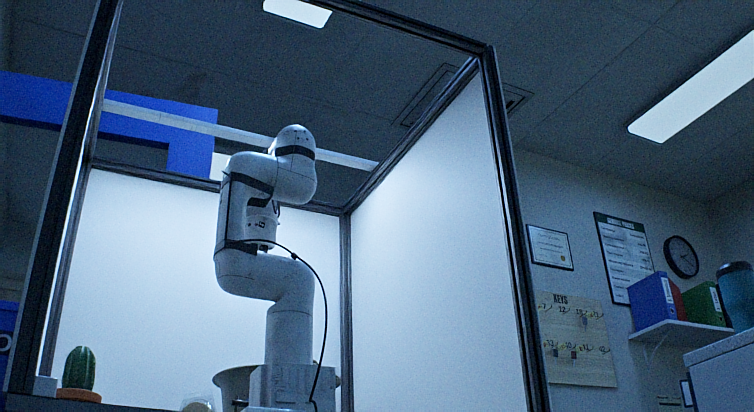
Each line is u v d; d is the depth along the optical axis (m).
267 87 3.395
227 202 1.131
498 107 1.469
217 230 1.125
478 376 1.355
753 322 1.310
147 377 1.691
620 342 3.610
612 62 3.318
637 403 3.454
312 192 1.231
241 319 1.888
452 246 1.558
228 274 1.072
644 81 3.461
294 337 1.057
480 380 1.345
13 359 0.797
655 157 4.123
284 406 0.956
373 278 1.934
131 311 1.754
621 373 3.502
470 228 1.500
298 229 2.118
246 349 1.851
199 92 3.405
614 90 3.522
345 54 3.212
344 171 4.129
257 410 0.922
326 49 3.176
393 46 3.175
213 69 3.256
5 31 2.823
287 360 1.035
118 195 1.895
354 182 4.247
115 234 1.836
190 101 3.470
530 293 1.242
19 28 2.932
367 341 1.886
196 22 2.978
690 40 3.188
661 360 3.701
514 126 3.782
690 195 4.573
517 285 1.248
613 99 3.590
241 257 1.082
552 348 3.332
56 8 2.845
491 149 1.427
